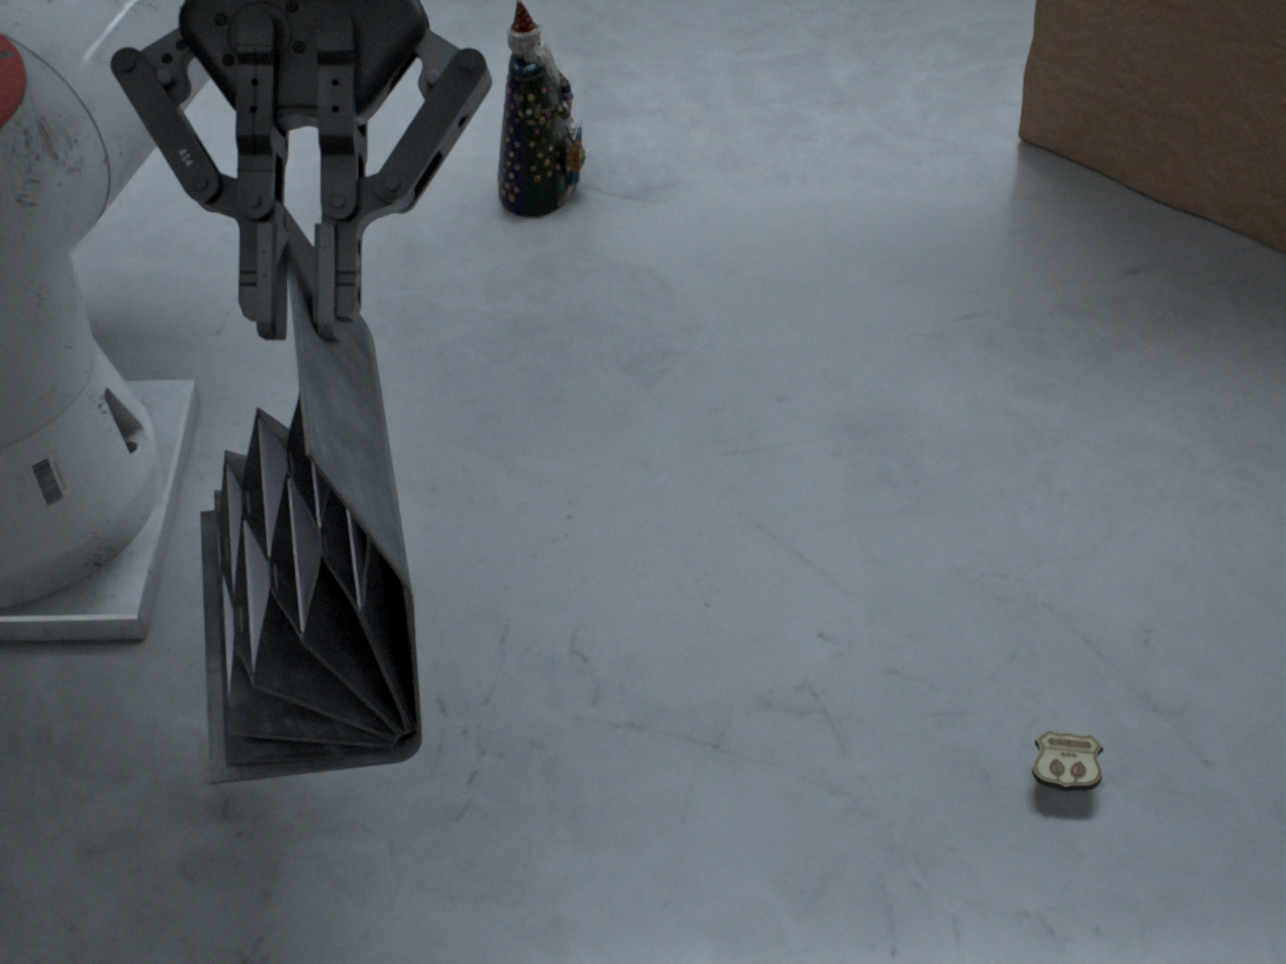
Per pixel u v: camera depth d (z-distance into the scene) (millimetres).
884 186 1192
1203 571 974
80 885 868
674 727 918
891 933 840
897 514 1006
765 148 1221
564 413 1064
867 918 845
